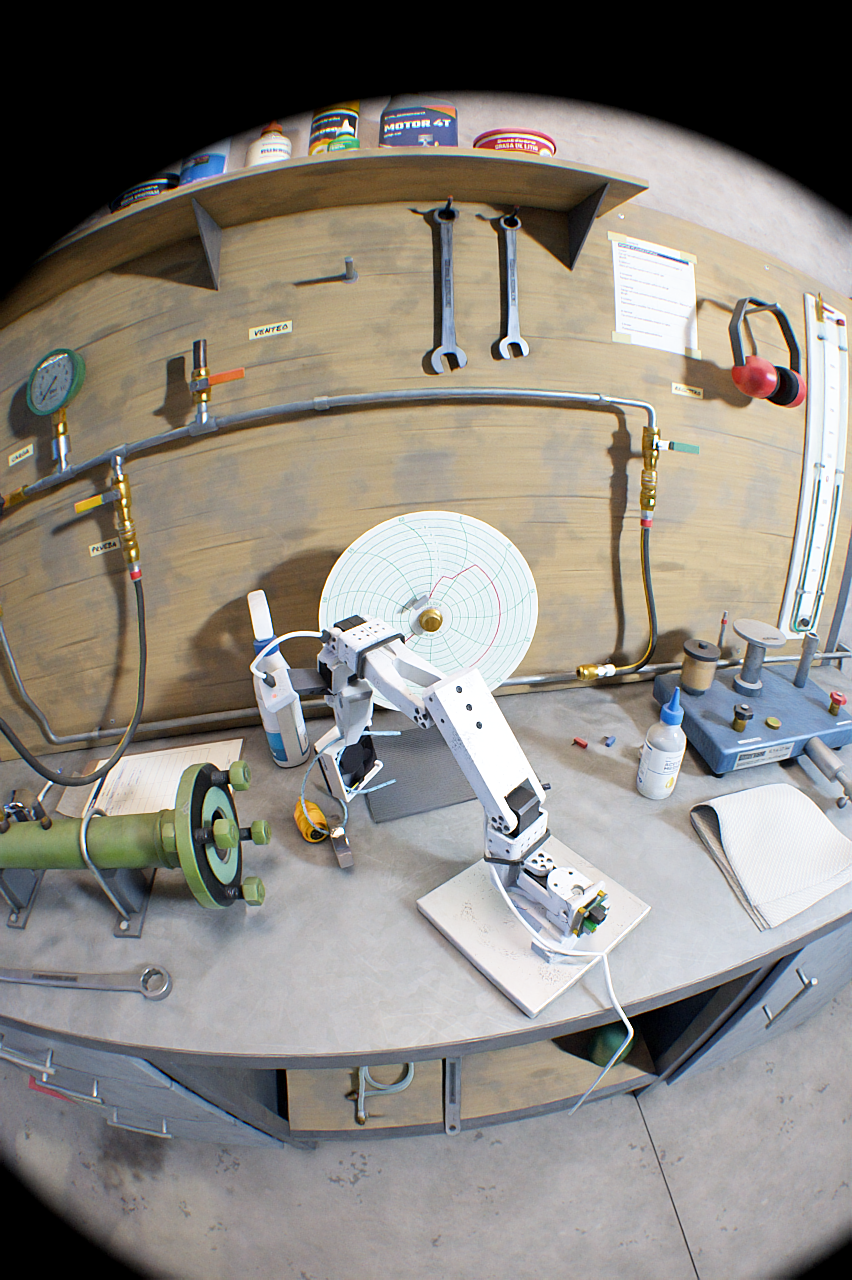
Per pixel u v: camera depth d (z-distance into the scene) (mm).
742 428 670
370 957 488
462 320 533
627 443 674
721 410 649
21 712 704
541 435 652
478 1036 415
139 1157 728
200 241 360
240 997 435
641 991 444
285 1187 771
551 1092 876
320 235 409
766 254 451
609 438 666
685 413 650
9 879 445
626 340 571
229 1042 390
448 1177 839
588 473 696
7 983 370
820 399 625
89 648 684
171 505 601
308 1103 840
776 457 705
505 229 437
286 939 501
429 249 454
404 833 635
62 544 574
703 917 510
